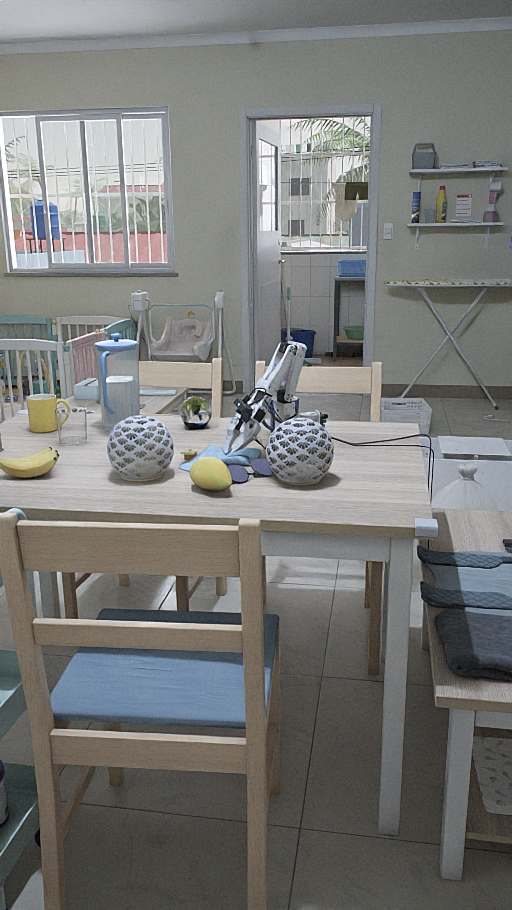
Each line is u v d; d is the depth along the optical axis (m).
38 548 1.183
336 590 2.793
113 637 1.237
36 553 1.187
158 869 1.587
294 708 2.110
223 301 5.554
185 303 6.053
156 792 1.802
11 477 1.726
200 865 1.596
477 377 5.599
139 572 1.184
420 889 1.534
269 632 1.610
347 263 7.677
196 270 5.964
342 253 7.674
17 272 6.200
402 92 5.374
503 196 5.461
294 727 2.030
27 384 6.060
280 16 5.008
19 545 1.186
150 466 1.664
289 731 2.014
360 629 2.520
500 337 5.741
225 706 1.363
